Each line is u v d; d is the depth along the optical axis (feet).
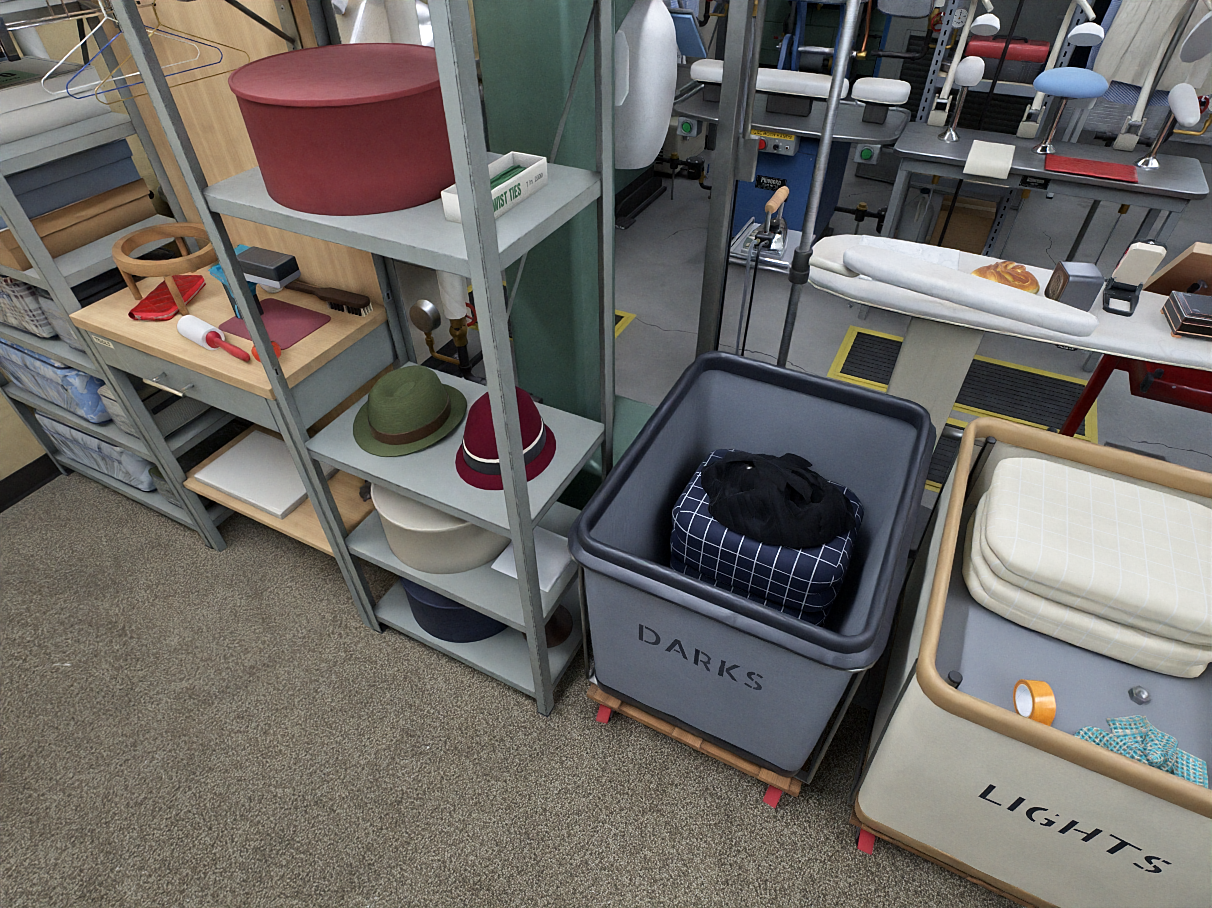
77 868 5.221
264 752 5.869
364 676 6.391
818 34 20.489
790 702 4.416
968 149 9.150
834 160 10.752
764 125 10.061
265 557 7.452
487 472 4.747
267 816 5.487
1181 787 3.204
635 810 5.498
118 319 5.475
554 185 3.863
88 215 5.818
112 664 6.504
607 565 4.325
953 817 4.293
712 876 5.147
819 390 5.638
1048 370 9.896
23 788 5.663
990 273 5.503
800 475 5.558
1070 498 4.697
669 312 11.170
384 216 3.569
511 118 4.703
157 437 6.434
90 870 5.210
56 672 6.447
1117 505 4.646
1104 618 4.398
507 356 3.574
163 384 5.532
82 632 6.768
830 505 5.375
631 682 5.323
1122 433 8.858
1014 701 4.278
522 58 4.404
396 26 4.320
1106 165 8.595
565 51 4.259
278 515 6.399
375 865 5.220
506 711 6.125
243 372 4.922
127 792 5.633
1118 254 12.553
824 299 11.438
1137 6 8.758
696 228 13.515
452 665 6.468
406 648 6.607
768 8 20.668
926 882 5.106
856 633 4.847
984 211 11.233
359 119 3.288
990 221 11.069
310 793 5.615
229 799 5.586
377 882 5.135
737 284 11.839
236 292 4.230
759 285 11.807
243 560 7.424
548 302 5.568
